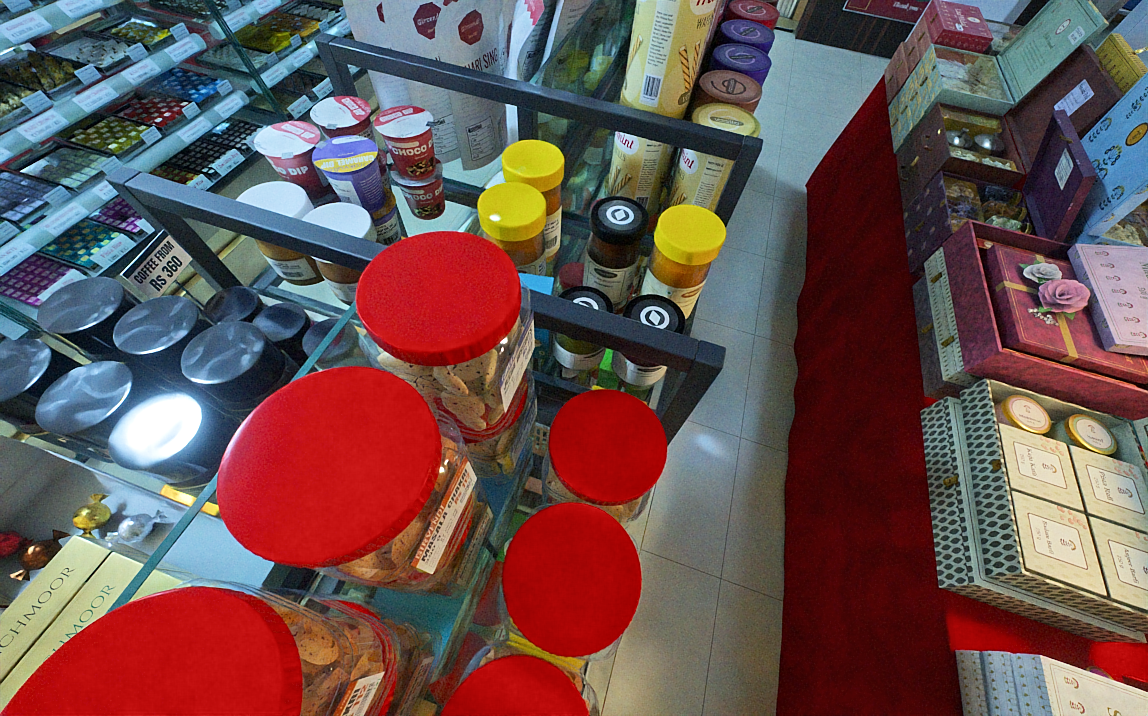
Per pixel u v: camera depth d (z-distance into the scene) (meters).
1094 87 1.305
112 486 0.474
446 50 0.632
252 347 0.404
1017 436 0.957
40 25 1.326
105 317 0.411
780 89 3.505
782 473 1.813
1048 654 0.886
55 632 0.322
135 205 0.464
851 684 1.103
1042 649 0.890
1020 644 0.893
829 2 3.719
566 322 0.385
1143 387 1.025
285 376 0.445
